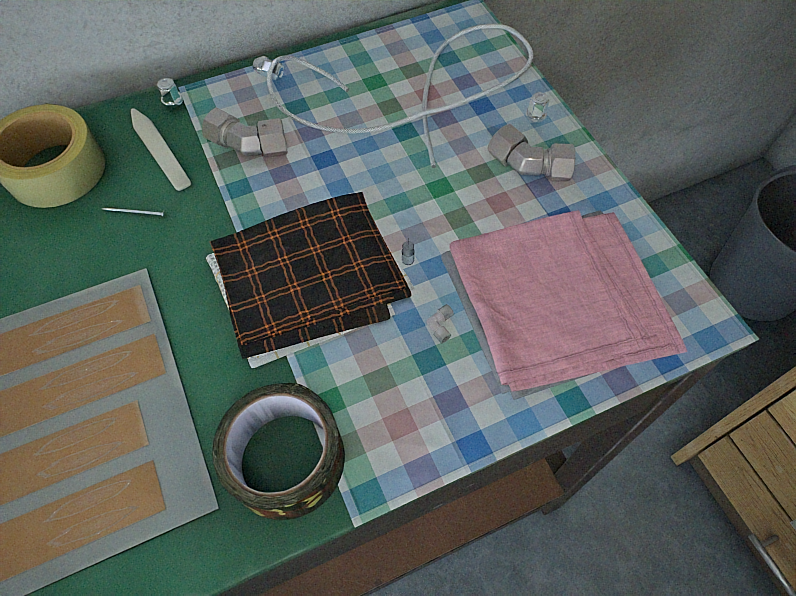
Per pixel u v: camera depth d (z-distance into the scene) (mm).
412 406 566
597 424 672
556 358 580
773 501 1085
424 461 542
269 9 765
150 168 706
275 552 508
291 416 563
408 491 530
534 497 1114
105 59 730
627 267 633
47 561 504
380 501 526
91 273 638
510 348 579
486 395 571
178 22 730
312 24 806
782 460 1025
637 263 636
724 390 1424
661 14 1082
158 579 499
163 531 514
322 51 798
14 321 609
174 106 739
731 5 1145
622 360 582
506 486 1123
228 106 751
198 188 692
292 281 615
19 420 560
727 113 1469
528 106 750
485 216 671
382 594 1220
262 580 585
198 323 610
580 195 684
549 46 1027
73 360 589
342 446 530
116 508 523
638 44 1121
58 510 522
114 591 495
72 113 682
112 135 730
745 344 596
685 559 1251
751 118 1541
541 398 570
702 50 1220
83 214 674
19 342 597
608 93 1203
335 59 791
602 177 696
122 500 526
